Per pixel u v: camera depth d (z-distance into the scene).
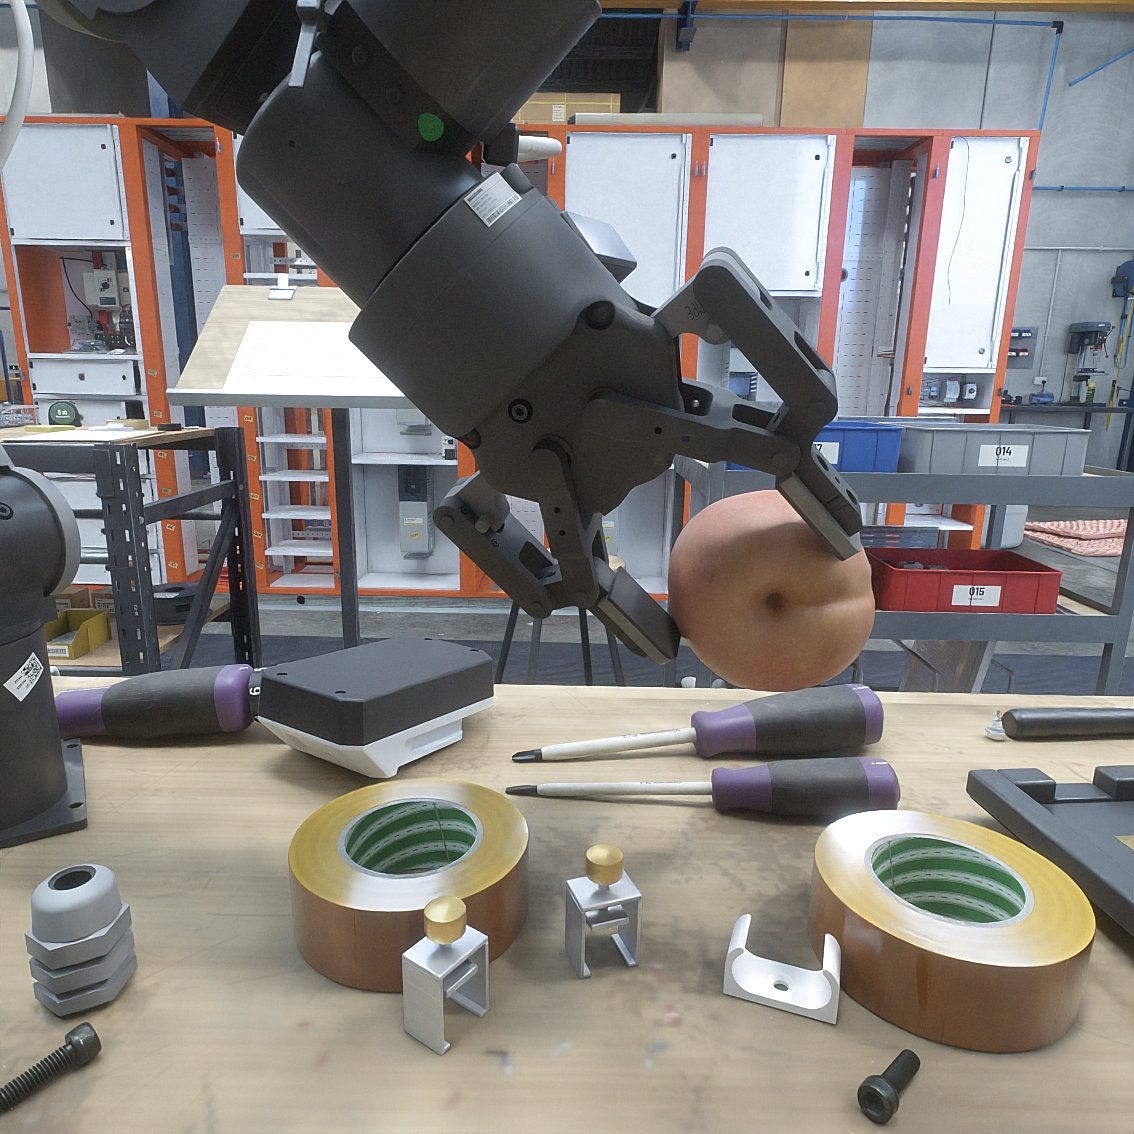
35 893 0.248
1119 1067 0.239
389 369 0.244
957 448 1.663
